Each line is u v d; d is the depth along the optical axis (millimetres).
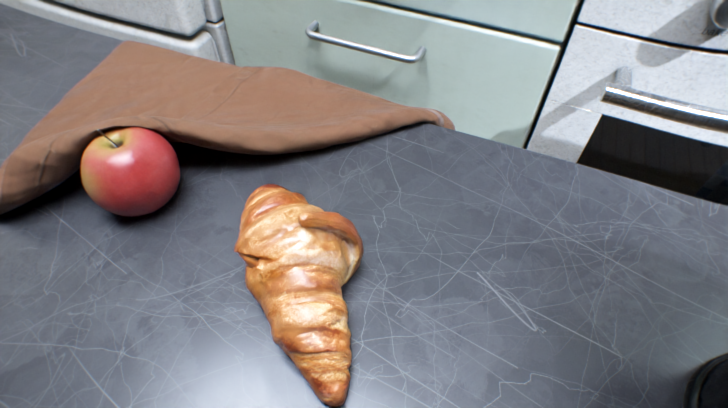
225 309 267
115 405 230
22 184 284
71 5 714
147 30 696
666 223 318
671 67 462
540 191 336
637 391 240
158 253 293
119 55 440
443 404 234
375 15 564
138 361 245
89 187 276
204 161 350
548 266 292
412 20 549
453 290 279
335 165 350
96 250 293
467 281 284
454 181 341
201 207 319
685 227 316
